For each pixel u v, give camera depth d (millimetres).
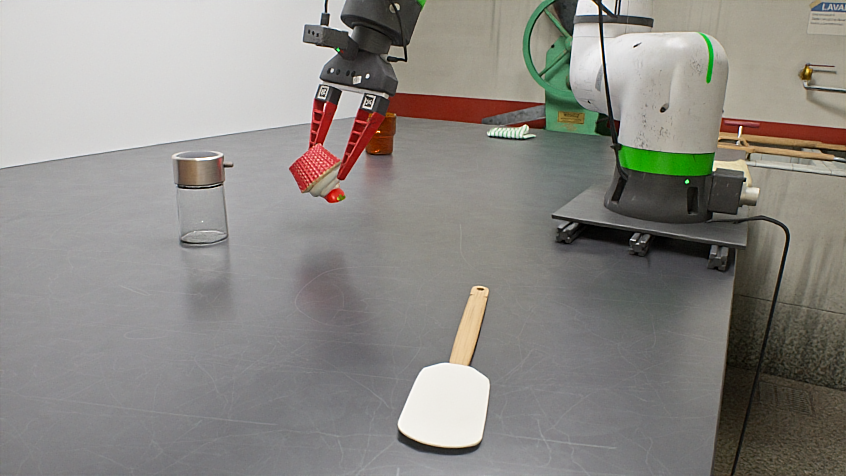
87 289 595
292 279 641
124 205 910
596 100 928
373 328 535
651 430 399
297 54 1866
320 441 378
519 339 524
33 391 415
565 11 2330
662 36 804
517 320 561
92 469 341
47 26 1182
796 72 2333
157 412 400
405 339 517
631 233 853
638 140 817
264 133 1712
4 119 1141
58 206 893
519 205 989
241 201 955
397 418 405
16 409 393
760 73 2393
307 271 666
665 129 790
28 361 455
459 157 1421
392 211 925
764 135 2443
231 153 1378
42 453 352
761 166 1867
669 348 515
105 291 592
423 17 3000
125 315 541
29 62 1164
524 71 2839
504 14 2812
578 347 512
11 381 426
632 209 832
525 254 748
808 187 1822
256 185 1068
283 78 1830
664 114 785
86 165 1200
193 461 353
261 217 869
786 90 2365
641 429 400
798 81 2338
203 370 455
